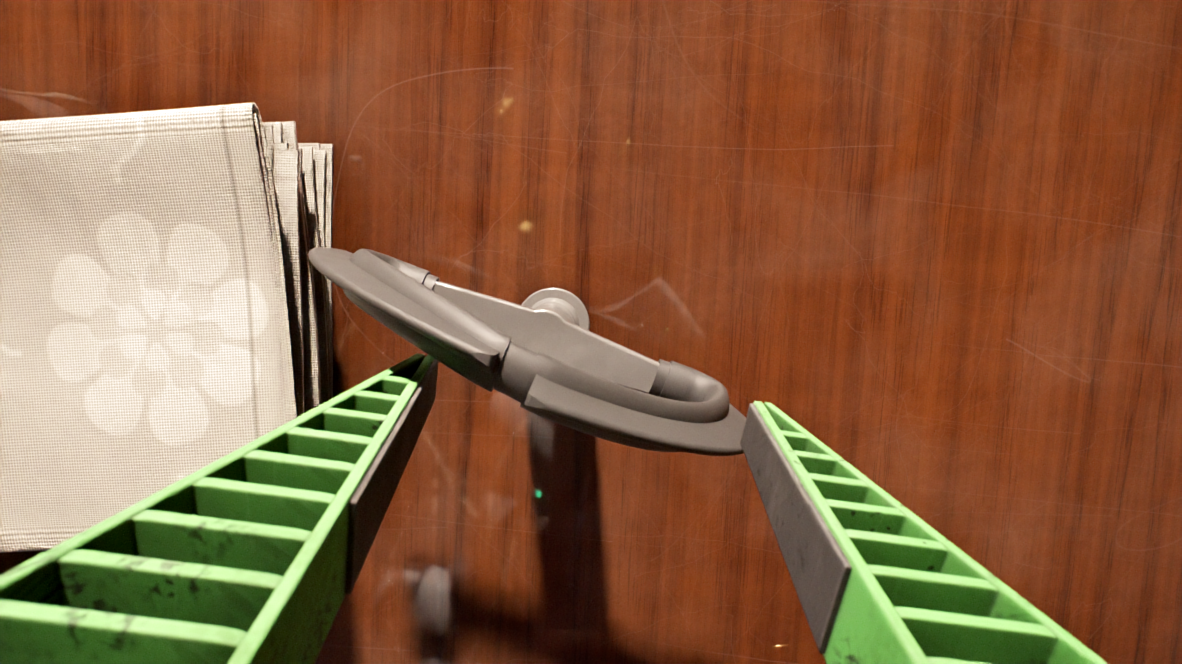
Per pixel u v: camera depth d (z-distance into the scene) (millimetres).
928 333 287
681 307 288
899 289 286
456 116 282
